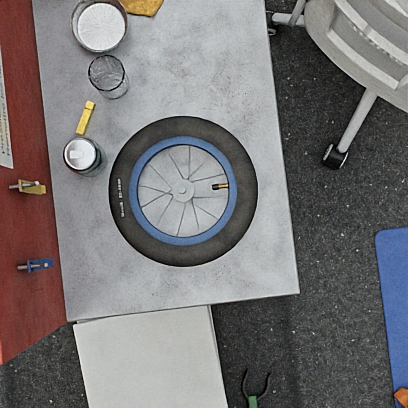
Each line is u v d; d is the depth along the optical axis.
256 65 1.355
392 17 0.978
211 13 1.359
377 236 1.957
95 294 1.338
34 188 1.108
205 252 1.294
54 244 1.304
